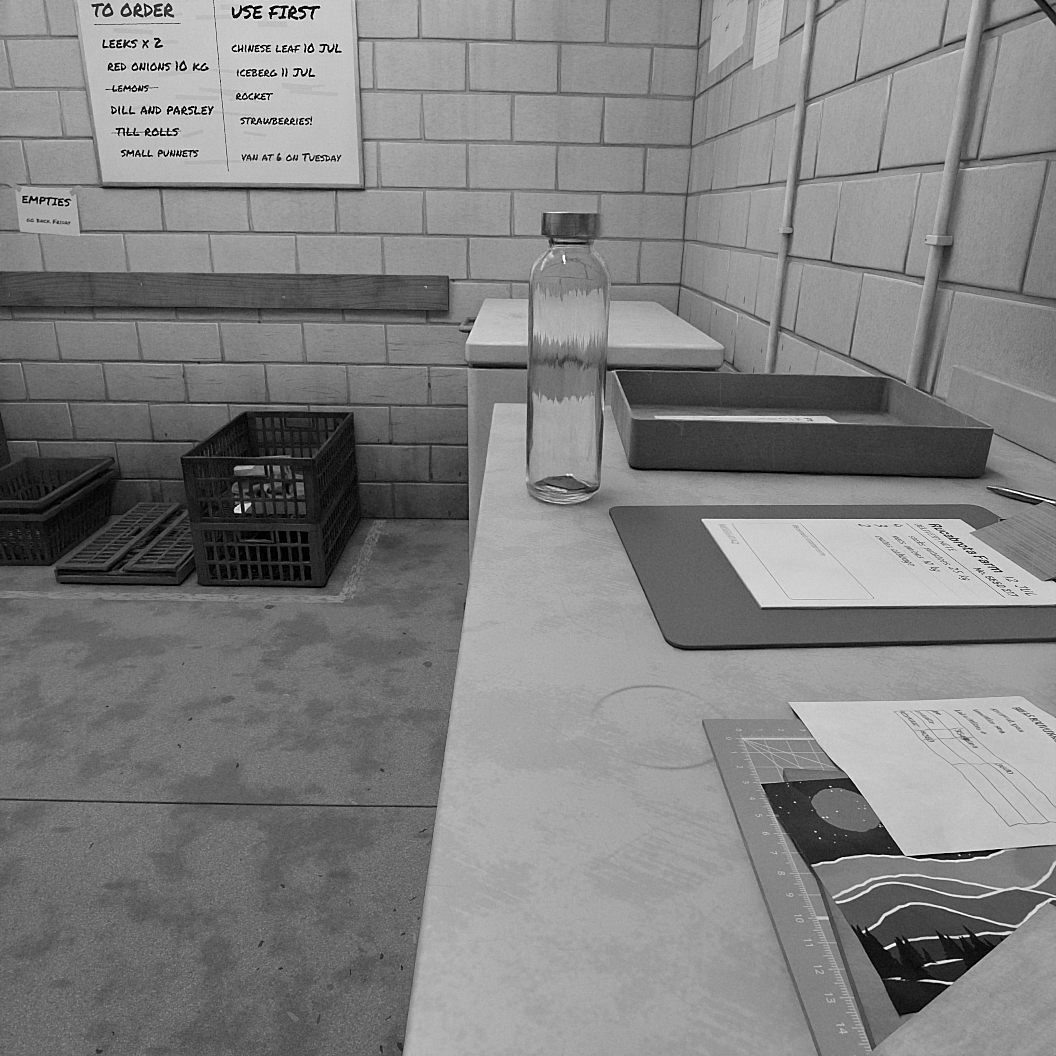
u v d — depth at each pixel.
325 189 2.686
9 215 2.694
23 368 2.889
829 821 0.305
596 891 0.281
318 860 1.466
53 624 2.274
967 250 1.001
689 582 0.515
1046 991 0.228
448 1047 0.226
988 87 0.955
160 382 2.912
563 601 0.493
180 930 1.312
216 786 1.649
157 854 1.469
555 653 0.435
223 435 2.698
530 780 0.337
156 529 2.941
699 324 2.513
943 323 1.059
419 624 2.322
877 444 0.735
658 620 0.466
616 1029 0.232
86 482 2.824
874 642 0.447
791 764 0.344
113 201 2.684
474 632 0.455
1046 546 0.552
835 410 0.973
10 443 2.987
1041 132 0.853
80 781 1.651
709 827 0.312
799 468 0.745
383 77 2.562
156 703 1.922
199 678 2.030
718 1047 0.228
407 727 1.856
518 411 0.965
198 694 1.962
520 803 0.323
